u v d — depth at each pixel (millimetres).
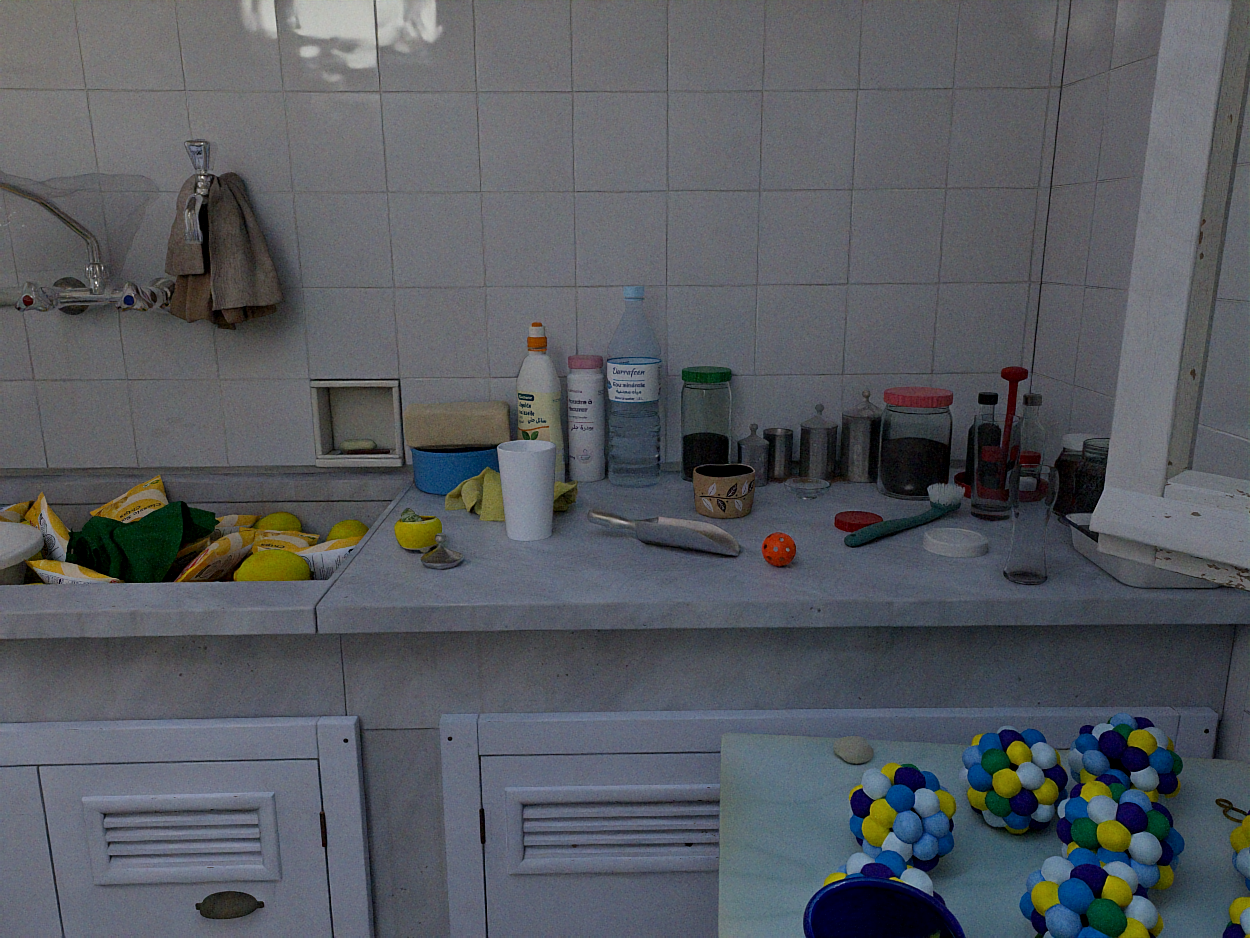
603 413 1604
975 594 1098
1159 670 1157
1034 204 1597
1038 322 1639
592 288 1617
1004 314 1639
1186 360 711
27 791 1147
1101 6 1432
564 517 1410
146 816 1160
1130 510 746
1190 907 838
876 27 1529
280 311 1618
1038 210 1599
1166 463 729
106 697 1147
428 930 1230
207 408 1656
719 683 1152
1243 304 1118
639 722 1140
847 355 1651
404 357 1640
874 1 1520
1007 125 1567
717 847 1182
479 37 1523
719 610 1085
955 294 1630
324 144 1556
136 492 1596
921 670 1153
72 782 1146
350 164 1564
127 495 1600
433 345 1636
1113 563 1139
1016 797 906
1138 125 1333
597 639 1136
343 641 1132
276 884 1183
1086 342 1477
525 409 1565
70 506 1631
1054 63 1546
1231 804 982
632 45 1529
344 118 1548
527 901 1195
